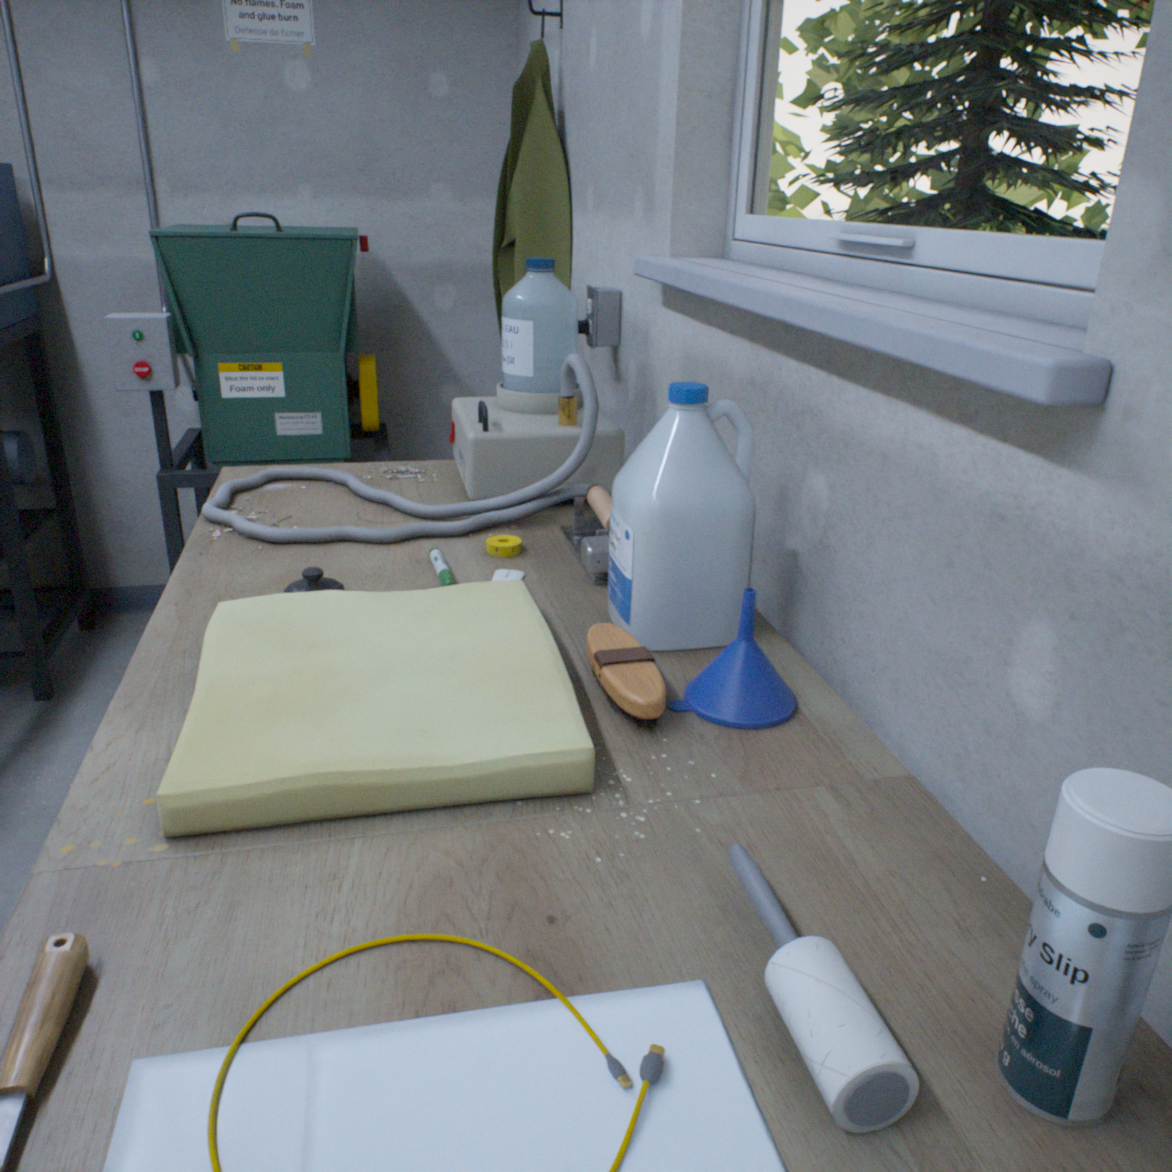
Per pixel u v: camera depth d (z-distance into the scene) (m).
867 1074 0.533
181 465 2.673
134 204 2.829
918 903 0.732
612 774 0.884
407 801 0.813
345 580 1.301
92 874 0.739
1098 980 0.521
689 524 1.069
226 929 0.688
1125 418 0.647
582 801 0.843
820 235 1.269
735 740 0.944
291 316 2.550
